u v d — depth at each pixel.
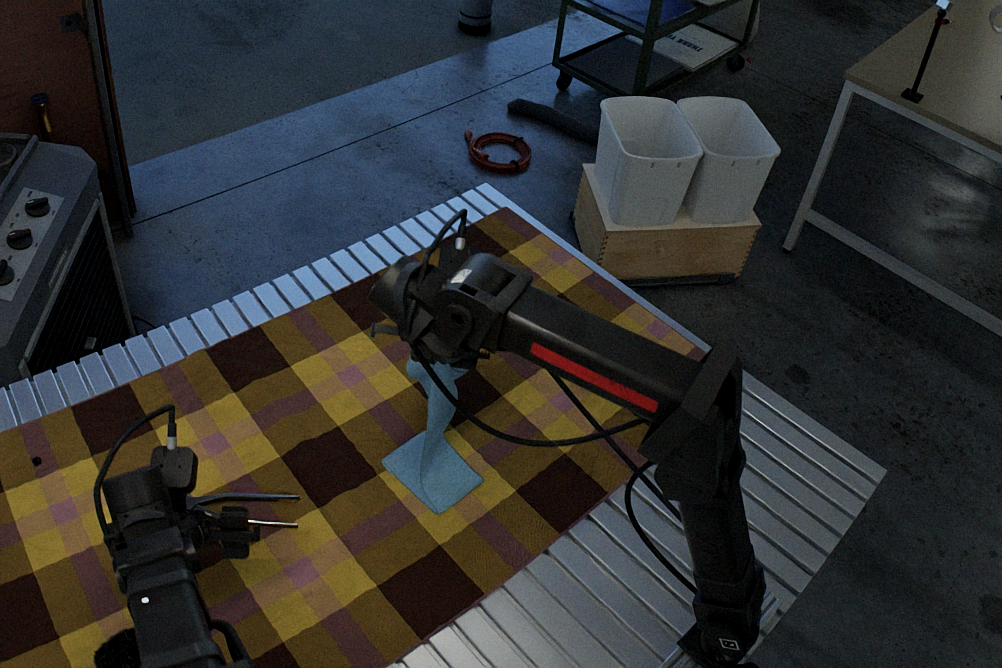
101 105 2.299
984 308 2.168
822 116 3.390
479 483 0.884
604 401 1.014
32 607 0.682
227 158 3.014
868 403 1.875
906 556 1.408
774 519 0.810
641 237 2.302
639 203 2.250
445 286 0.660
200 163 2.973
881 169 2.976
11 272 1.194
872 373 1.978
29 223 1.320
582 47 4.017
